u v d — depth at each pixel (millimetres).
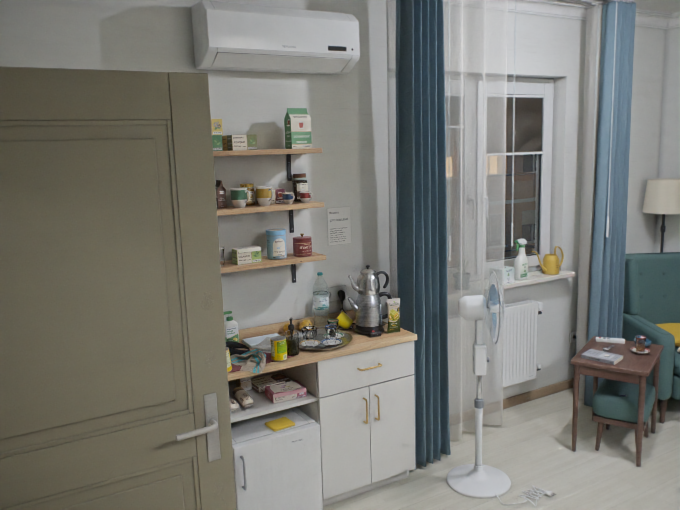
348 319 3446
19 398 1652
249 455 2889
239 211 3026
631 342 3972
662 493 3302
